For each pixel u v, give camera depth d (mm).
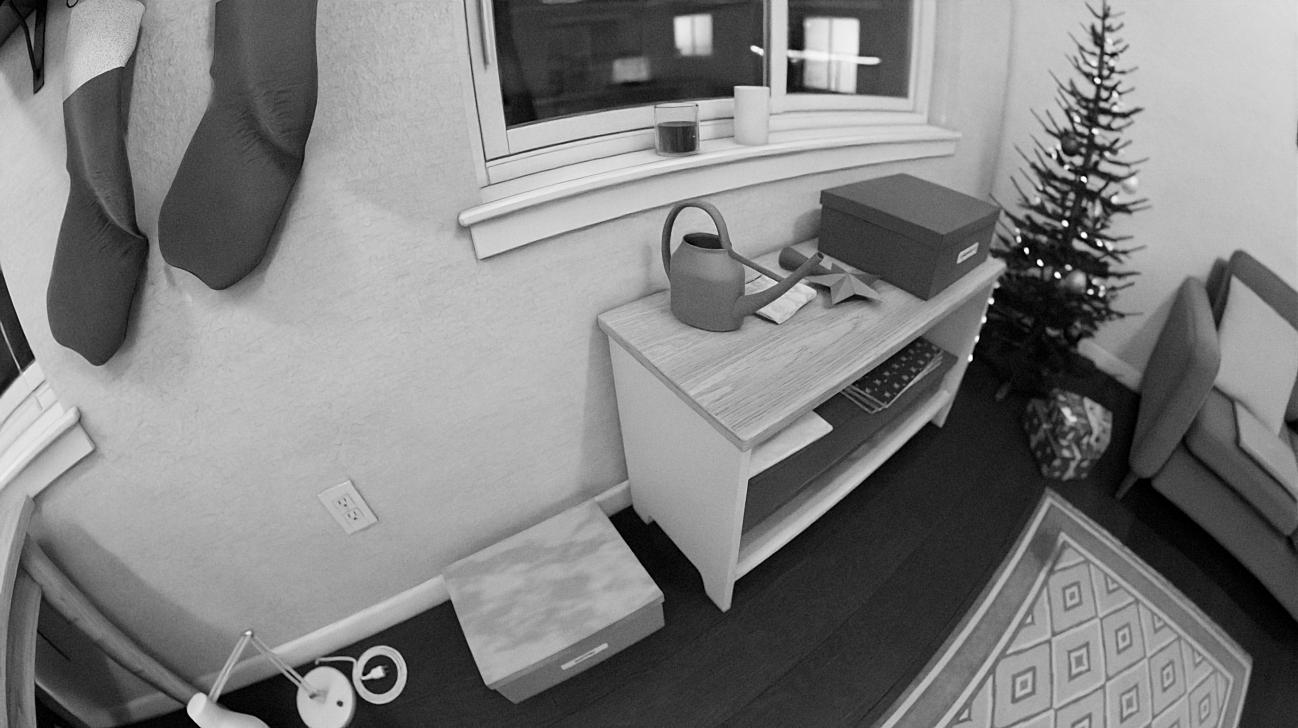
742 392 647
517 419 850
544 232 693
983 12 1087
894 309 813
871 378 1082
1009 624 798
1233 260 712
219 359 460
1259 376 587
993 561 944
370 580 799
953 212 851
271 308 490
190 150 300
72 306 231
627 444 996
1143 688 537
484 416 802
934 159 1292
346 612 791
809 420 989
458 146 558
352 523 714
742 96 803
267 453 563
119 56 146
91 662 297
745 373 679
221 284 398
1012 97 1414
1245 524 540
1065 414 1089
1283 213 522
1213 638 518
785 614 917
